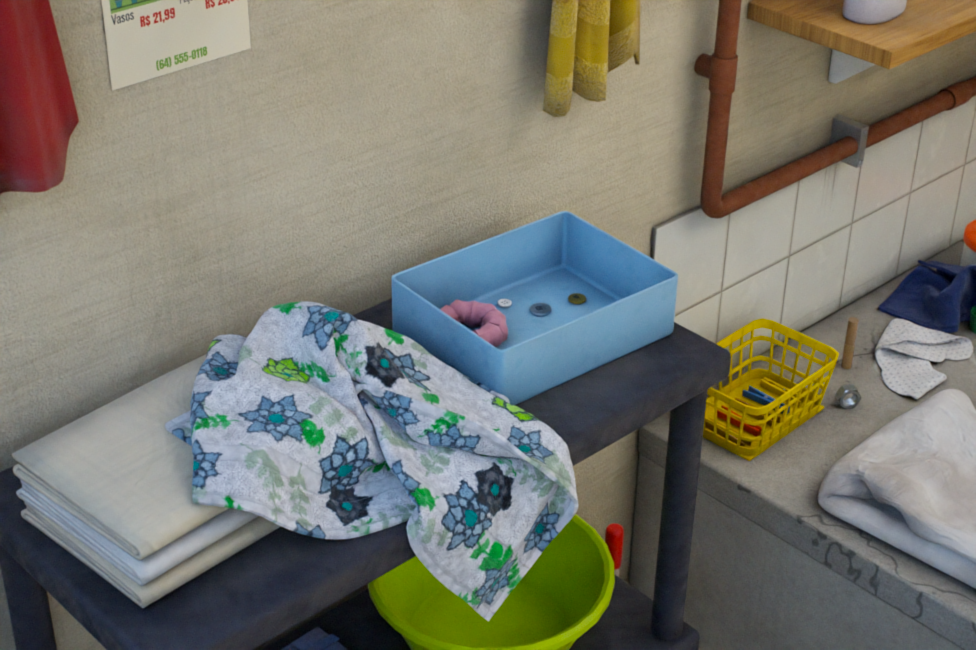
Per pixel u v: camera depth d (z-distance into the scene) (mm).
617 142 1916
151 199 1471
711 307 2195
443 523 1397
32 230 1396
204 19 1430
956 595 1902
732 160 2100
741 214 2153
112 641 1283
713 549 2178
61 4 1326
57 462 1347
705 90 1996
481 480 1435
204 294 1562
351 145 1617
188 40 1427
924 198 2495
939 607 1898
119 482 1324
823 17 1939
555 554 1873
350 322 1442
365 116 1615
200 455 1328
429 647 1680
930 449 2063
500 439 1433
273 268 1612
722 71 1929
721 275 2180
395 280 1612
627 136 1924
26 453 1358
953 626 1892
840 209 2330
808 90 2158
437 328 1577
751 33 2015
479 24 1674
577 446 1512
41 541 1370
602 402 1558
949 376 2300
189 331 1568
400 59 1616
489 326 1617
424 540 1387
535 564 1890
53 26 1288
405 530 1390
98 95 1387
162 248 1503
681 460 1695
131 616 1292
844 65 2149
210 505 1308
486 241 1685
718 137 1978
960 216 2606
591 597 1797
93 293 1469
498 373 1518
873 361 2331
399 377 1451
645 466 2223
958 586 1915
